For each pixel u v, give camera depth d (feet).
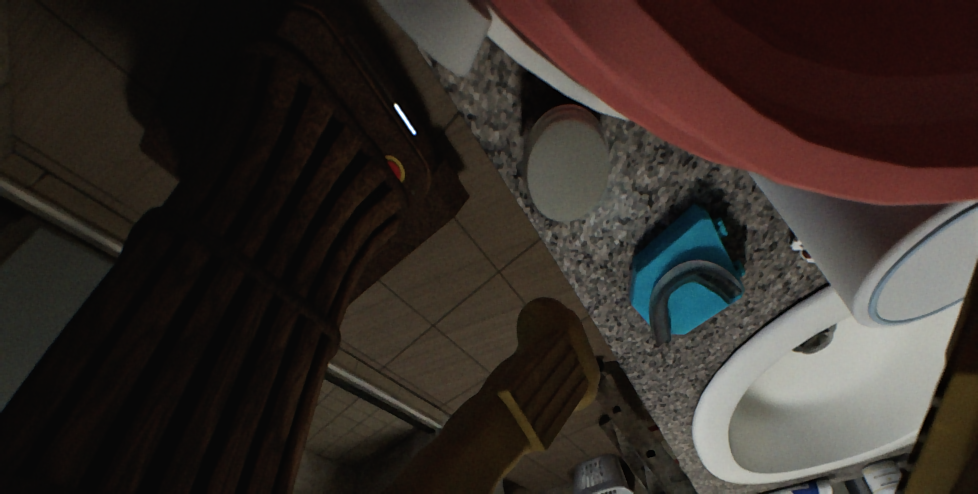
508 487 8.592
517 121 0.520
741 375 1.105
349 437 5.751
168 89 1.706
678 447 1.634
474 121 0.516
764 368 1.081
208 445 1.130
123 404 0.966
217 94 1.588
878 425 1.717
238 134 1.453
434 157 2.253
